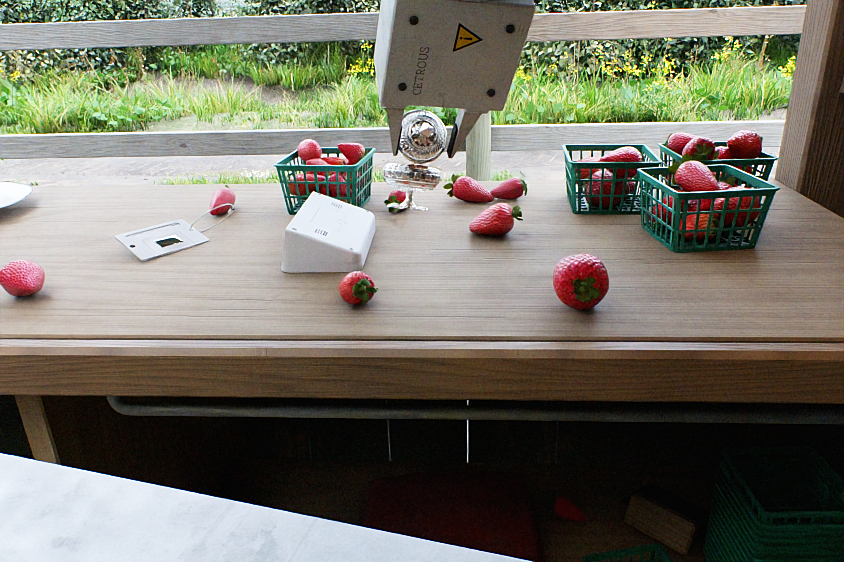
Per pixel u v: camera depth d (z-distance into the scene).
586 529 0.906
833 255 0.635
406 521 0.871
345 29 2.179
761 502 0.741
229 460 1.032
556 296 0.565
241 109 7.005
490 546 0.828
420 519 0.867
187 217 0.811
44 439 0.587
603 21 2.121
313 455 1.127
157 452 0.789
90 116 6.215
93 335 0.522
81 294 0.598
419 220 0.773
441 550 0.277
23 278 0.572
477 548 0.824
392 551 0.277
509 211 0.698
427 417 0.546
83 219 0.815
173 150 2.376
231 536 0.287
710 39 8.205
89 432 0.646
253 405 0.557
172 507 0.305
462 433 1.090
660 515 0.871
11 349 0.508
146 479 0.762
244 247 0.703
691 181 0.678
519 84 6.225
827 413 0.525
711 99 5.858
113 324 0.538
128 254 0.693
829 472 0.697
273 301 0.572
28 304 0.580
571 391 0.488
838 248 0.652
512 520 0.863
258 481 1.017
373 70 8.330
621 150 0.751
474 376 0.489
